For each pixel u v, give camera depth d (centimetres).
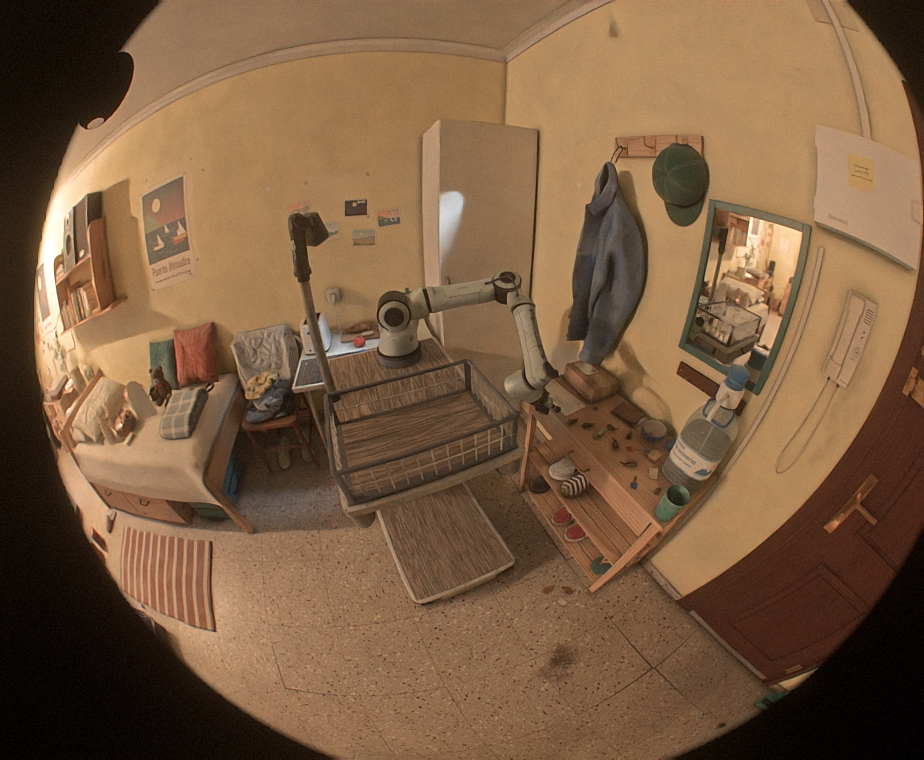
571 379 122.6
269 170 117.3
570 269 137.8
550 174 137.2
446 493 136.7
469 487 155.8
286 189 127.5
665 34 55.5
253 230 126.0
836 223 30.0
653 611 76.9
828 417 38.9
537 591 97.0
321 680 31.3
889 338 21.8
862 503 19.7
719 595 58.7
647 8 54.3
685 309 84.2
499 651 67.2
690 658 43.9
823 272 40.0
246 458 140.0
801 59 21.2
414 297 96.7
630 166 92.3
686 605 71.7
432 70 133.2
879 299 24.6
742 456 65.0
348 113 125.4
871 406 25.8
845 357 34.4
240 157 103.8
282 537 99.3
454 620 81.1
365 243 163.0
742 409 65.4
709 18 38.1
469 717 31.6
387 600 85.3
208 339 123.2
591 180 112.6
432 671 54.1
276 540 96.0
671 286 88.1
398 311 93.7
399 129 143.2
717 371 74.8
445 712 33.0
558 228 140.5
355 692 32.1
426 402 82.8
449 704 37.8
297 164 124.7
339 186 142.3
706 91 54.7
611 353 120.5
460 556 103.7
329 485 141.7
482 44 128.4
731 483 67.6
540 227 154.8
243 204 116.6
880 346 24.7
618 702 32.8
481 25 104.5
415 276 186.1
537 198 152.1
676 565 84.5
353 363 100.3
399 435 69.7
